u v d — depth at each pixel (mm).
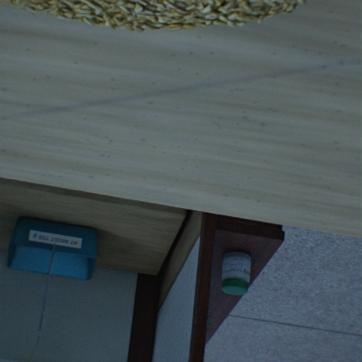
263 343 3178
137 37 228
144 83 245
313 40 223
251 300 2828
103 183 299
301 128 258
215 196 300
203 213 1651
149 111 258
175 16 155
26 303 1988
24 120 268
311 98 245
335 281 2637
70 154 284
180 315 1717
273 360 3336
